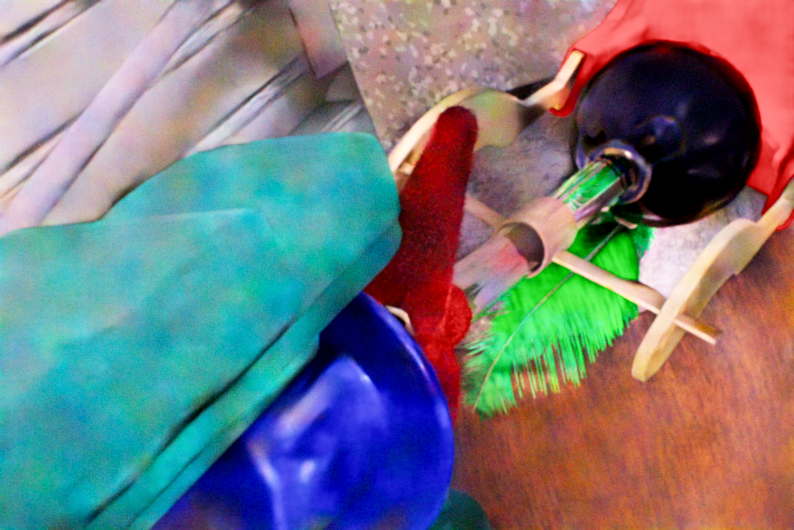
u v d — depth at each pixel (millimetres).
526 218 229
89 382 126
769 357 437
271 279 147
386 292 184
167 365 134
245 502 163
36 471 121
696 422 429
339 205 159
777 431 442
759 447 439
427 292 185
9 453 119
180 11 1216
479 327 425
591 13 508
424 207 180
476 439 437
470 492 447
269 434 162
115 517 129
